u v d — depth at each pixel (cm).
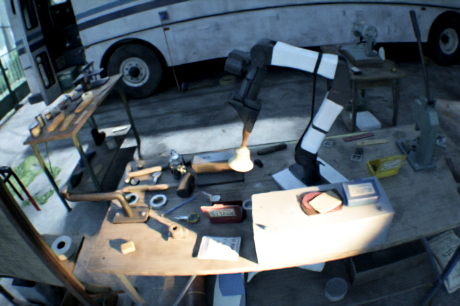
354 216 71.9
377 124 232.8
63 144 349.4
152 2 342.6
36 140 188.7
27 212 240.4
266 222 76.1
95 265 86.0
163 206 106.6
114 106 422.1
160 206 106.0
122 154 302.8
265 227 73.8
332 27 358.0
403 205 87.1
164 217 102.2
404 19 342.7
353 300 115.9
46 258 92.2
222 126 317.6
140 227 99.3
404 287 113.1
